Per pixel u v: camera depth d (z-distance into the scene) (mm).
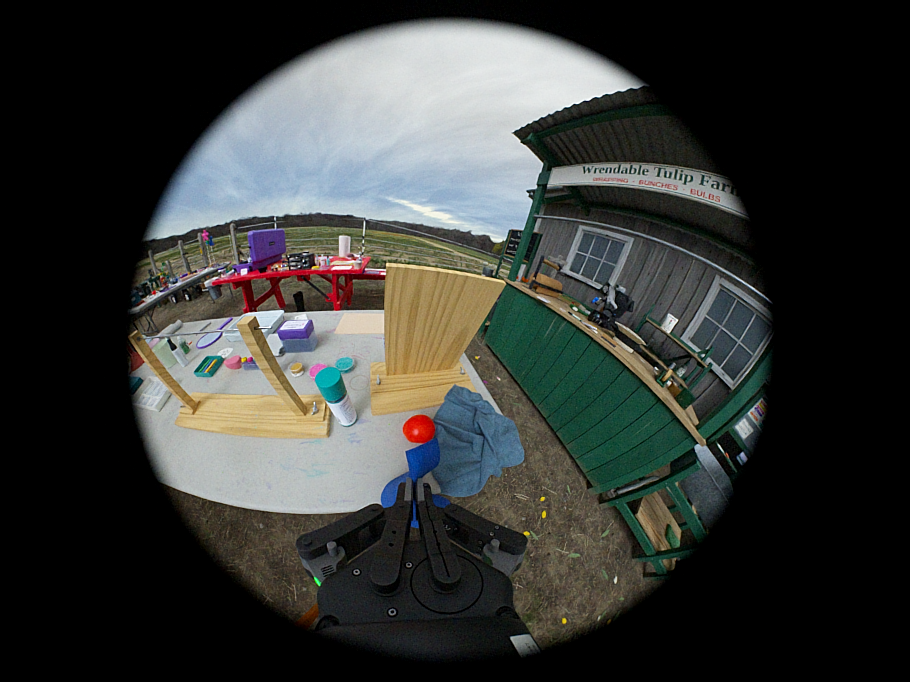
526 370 1411
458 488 259
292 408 220
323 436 239
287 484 143
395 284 204
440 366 445
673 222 417
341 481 193
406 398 370
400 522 57
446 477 243
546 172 853
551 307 1118
